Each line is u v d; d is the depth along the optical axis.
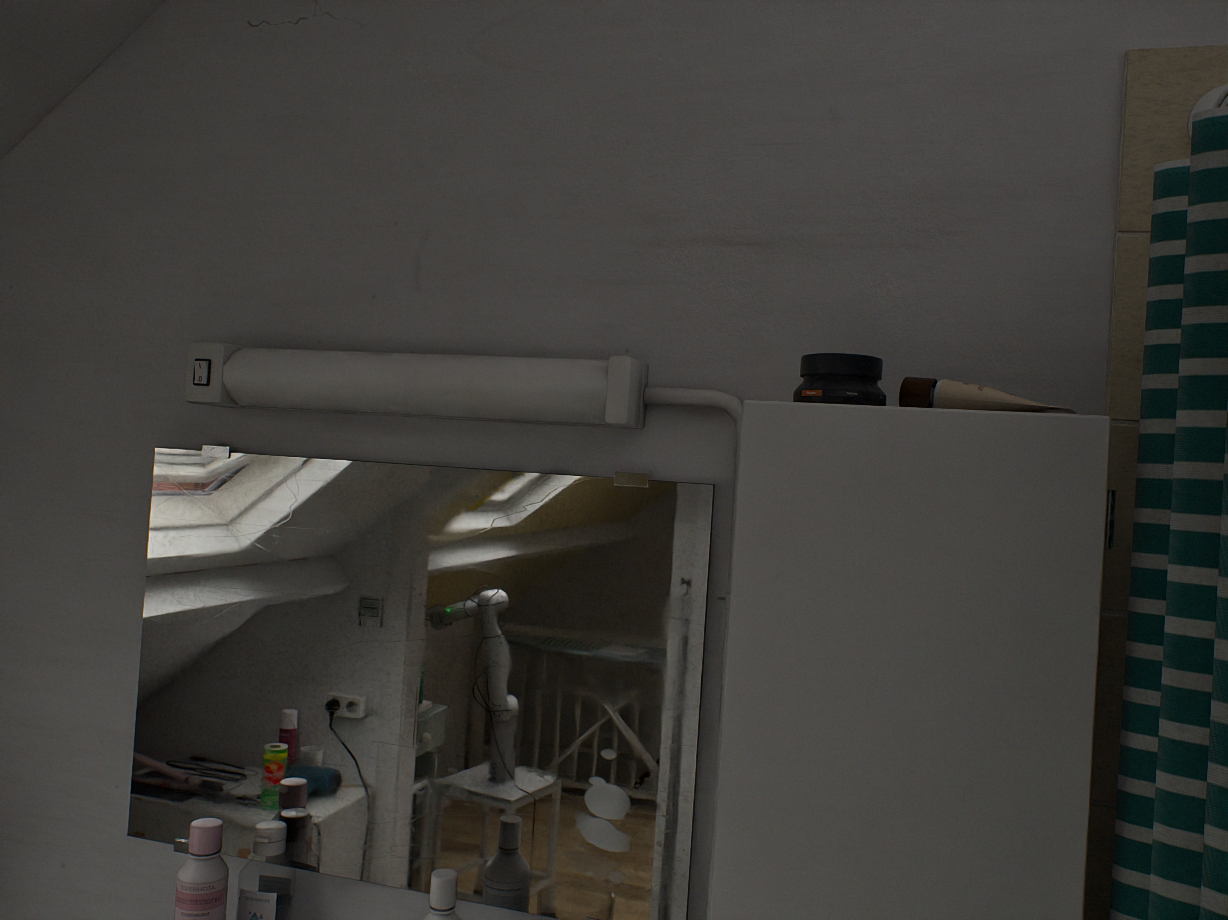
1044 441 0.686
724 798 0.736
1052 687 0.679
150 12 1.080
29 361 1.113
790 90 0.896
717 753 0.881
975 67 0.855
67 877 1.076
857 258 0.876
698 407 0.909
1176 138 0.800
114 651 1.070
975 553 0.695
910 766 0.702
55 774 1.085
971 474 0.698
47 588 1.096
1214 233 0.587
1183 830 0.580
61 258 1.106
